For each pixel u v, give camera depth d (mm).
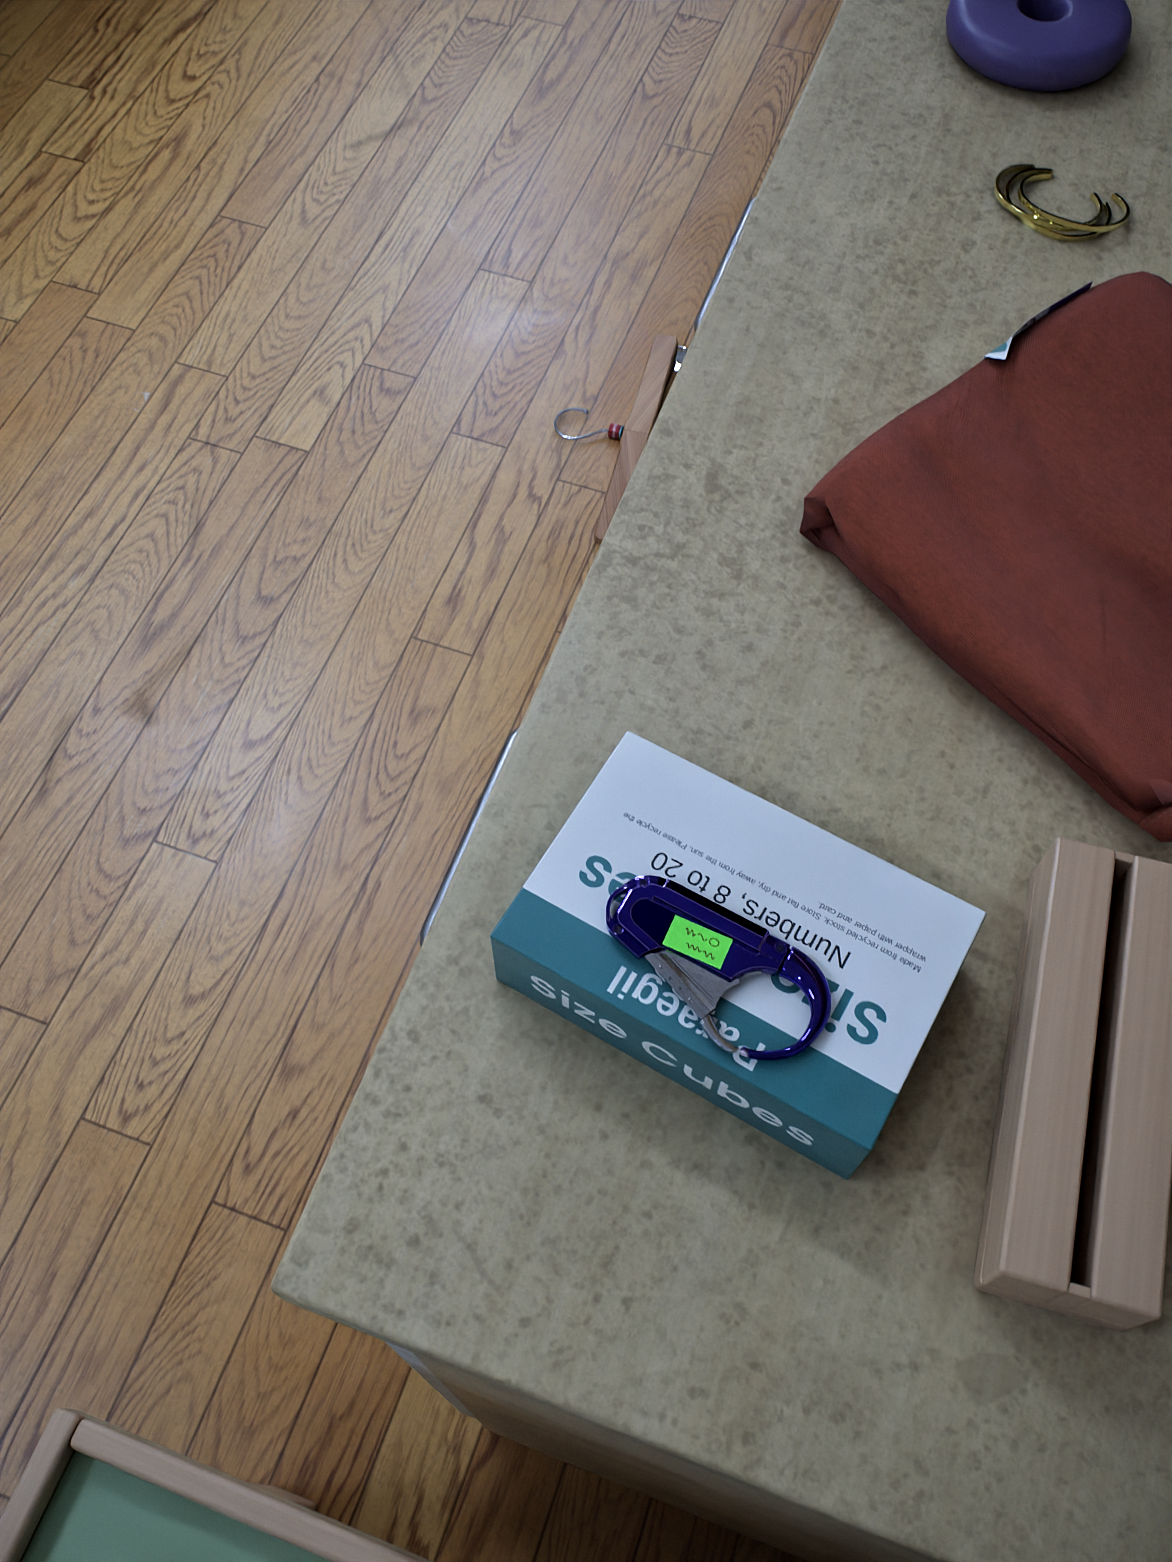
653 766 518
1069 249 719
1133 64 793
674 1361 459
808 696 586
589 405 1712
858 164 751
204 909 1384
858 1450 446
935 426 634
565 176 1919
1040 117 770
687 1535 1117
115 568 1591
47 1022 1327
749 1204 484
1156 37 805
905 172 748
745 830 505
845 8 819
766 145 1950
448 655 1532
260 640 1542
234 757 1469
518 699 1504
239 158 1938
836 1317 466
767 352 683
